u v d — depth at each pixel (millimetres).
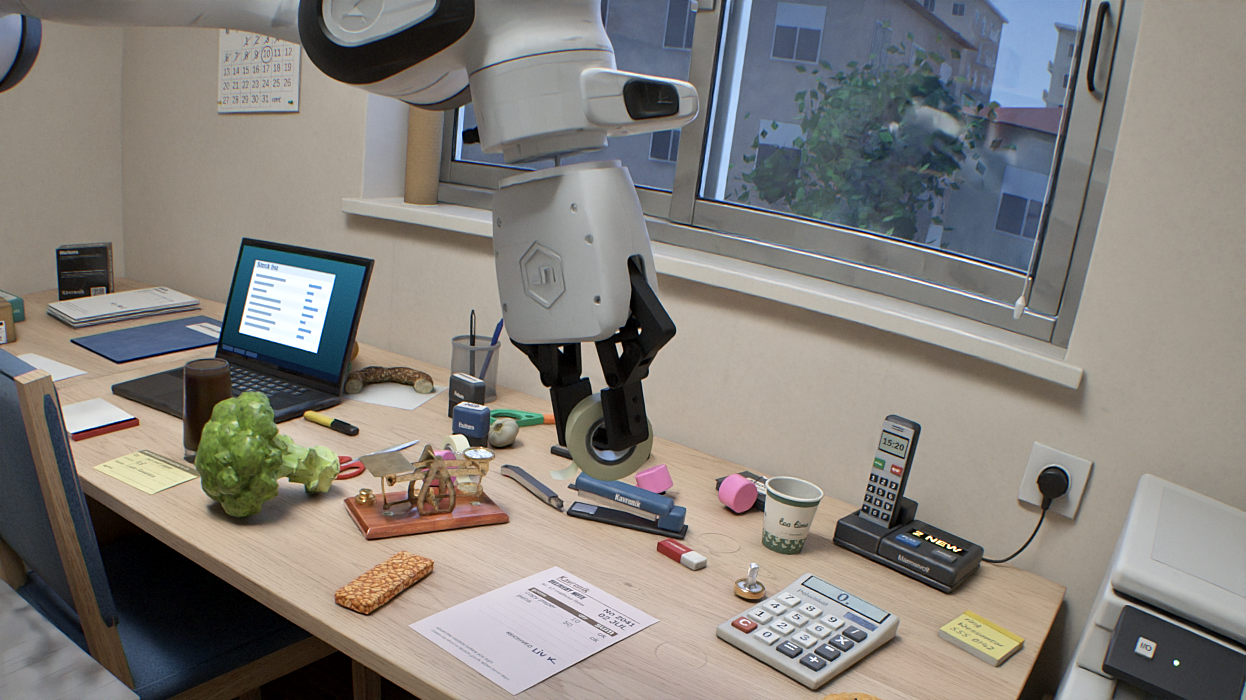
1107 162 1010
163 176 2030
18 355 1575
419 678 813
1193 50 810
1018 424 1123
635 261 517
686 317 1363
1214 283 904
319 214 1752
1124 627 709
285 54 1639
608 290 501
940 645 963
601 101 469
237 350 1529
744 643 899
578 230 495
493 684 814
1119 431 1044
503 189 524
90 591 1060
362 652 852
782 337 1283
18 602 993
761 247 1358
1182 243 911
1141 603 730
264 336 1495
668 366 1414
